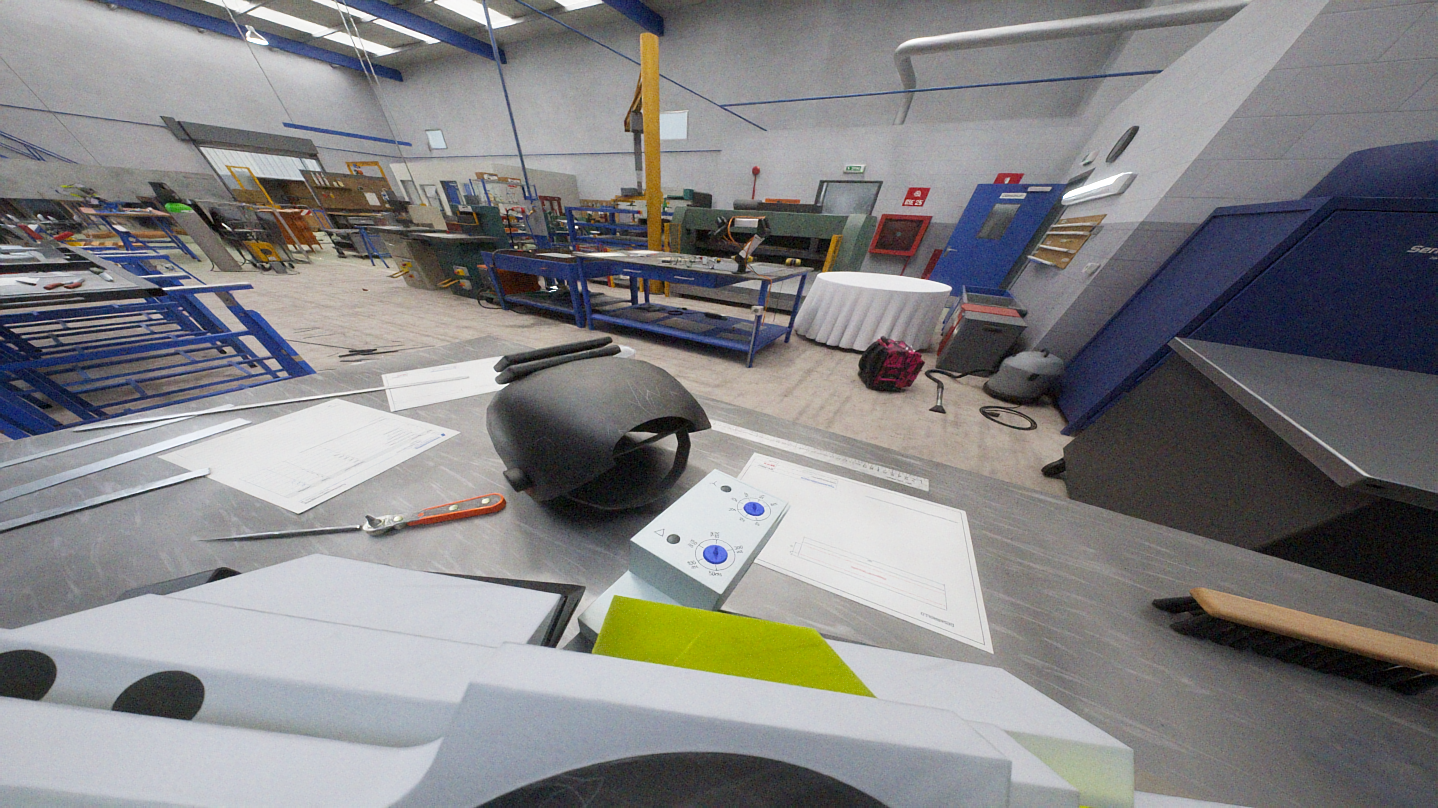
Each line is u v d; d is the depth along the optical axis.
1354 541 0.634
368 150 14.880
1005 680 0.064
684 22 8.417
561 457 0.307
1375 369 1.136
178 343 1.475
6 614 0.300
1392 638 0.295
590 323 3.518
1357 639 0.293
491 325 3.561
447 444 0.542
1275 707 0.288
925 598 0.356
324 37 10.989
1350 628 0.301
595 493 0.465
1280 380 0.990
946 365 3.062
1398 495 0.576
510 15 9.082
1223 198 1.854
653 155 4.181
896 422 2.221
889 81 7.416
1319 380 1.008
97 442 0.502
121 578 0.332
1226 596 0.323
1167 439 1.150
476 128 13.020
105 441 0.506
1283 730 0.274
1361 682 0.308
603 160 11.435
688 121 9.637
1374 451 0.658
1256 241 1.539
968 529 0.442
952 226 5.380
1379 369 1.139
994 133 4.626
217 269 5.307
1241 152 1.750
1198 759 0.256
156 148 11.120
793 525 0.433
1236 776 0.249
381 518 0.396
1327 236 1.338
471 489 0.459
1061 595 0.368
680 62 8.920
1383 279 1.337
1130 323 2.112
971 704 0.054
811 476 0.518
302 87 12.858
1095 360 2.270
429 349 0.884
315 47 11.385
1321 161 1.666
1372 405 0.860
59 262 1.562
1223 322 1.591
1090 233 2.563
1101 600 0.365
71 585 0.324
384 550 0.373
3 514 0.388
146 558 0.351
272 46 10.775
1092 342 2.411
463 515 0.414
